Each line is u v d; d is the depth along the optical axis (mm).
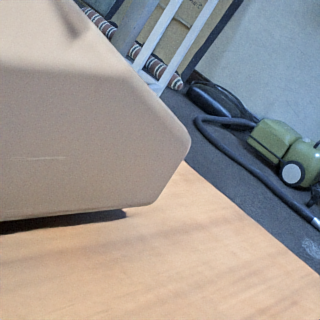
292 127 3699
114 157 167
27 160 142
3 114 128
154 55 3932
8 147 135
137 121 164
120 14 4046
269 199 2973
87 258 174
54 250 168
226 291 200
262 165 3371
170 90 3634
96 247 181
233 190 2815
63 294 155
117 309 162
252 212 2714
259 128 3378
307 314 217
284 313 209
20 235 166
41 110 135
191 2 3878
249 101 3811
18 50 120
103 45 138
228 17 3782
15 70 123
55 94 135
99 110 150
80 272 166
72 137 149
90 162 161
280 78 3724
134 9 2151
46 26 121
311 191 3323
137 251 191
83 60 135
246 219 259
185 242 213
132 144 170
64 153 151
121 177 176
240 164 3153
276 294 217
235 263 220
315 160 3259
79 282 162
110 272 174
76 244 176
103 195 175
